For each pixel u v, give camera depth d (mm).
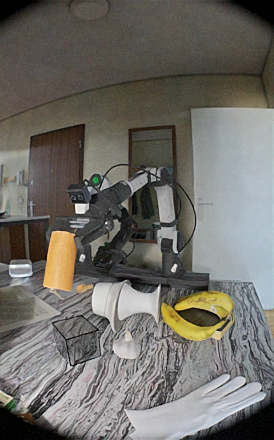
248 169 1792
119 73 2207
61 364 359
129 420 223
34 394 255
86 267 963
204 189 1950
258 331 448
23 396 243
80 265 992
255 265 1794
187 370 348
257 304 606
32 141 2909
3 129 3179
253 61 1661
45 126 2845
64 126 2733
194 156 1968
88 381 317
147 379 329
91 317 588
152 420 215
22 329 472
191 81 2174
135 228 941
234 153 1831
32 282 839
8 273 917
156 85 2310
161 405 251
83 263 1006
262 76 1857
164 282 846
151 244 2410
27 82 2159
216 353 393
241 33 1278
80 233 419
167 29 1403
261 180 1752
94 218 464
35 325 505
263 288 1761
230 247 1880
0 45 1332
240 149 1808
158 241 882
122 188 629
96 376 334
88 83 2407
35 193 2901
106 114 2528
